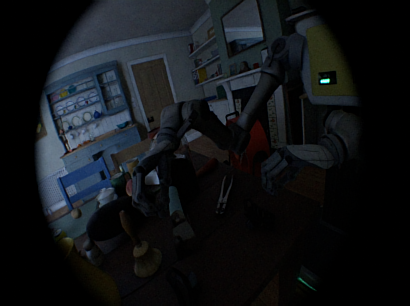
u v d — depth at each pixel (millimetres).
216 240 393
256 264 306
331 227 760
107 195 682
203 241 401
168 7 2403
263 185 352
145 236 475
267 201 458
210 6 2469
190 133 4195
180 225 333
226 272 311
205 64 3402
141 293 311
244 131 636
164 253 399
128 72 3182
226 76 2642
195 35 3674
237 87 2601
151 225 515
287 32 1741
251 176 598
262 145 1378
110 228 429
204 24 3257
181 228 334
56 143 2626
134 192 303
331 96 456
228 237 390
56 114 2513
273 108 2166
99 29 2202
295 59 521
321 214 870
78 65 2648
